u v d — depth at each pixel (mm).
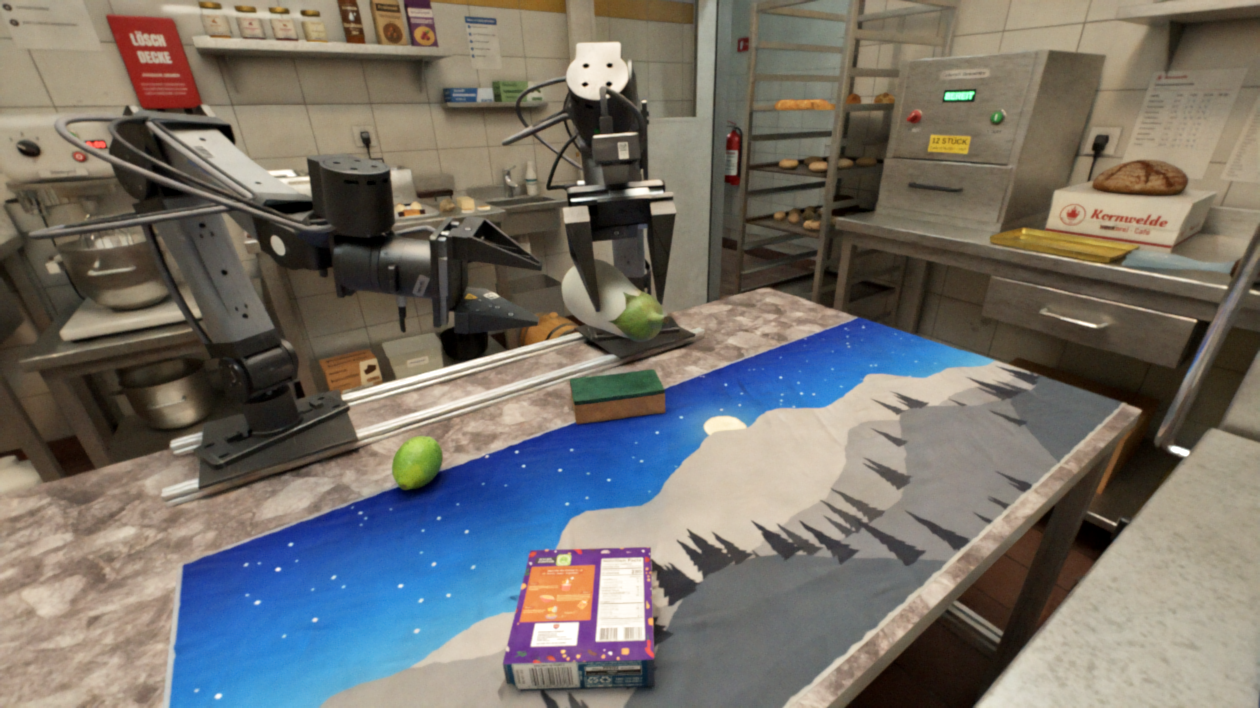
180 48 1926
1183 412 739
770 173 4544
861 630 517
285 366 753
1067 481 721
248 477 735
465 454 790
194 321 717
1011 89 1546
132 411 2184
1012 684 381
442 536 639
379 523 660
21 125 1467
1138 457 1769
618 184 542
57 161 1526
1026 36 1870
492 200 2717
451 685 474
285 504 696
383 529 651
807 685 469
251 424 768
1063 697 372
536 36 2639
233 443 760
